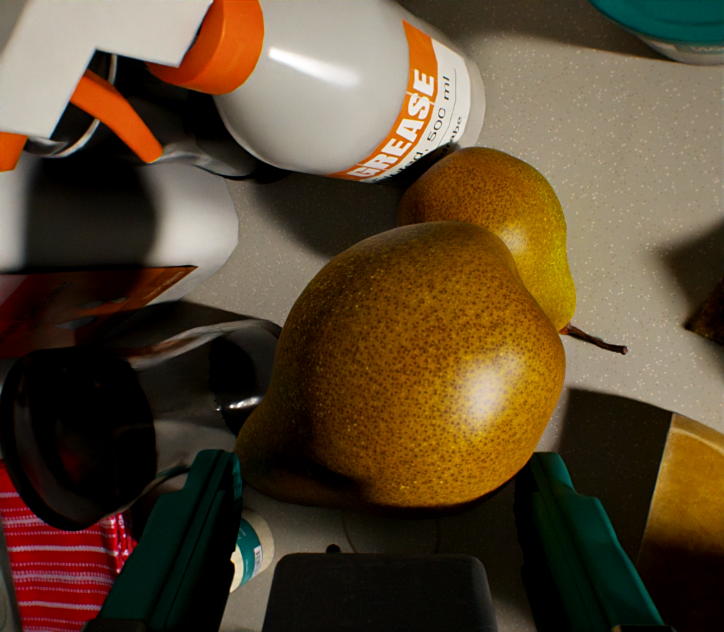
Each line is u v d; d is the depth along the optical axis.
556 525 0.160
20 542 0.602
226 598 0.171
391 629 0.088
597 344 0.344
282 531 0.471
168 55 0.219
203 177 0.440
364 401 0.156
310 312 0.168
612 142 0.340
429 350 0.154
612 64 0.336
